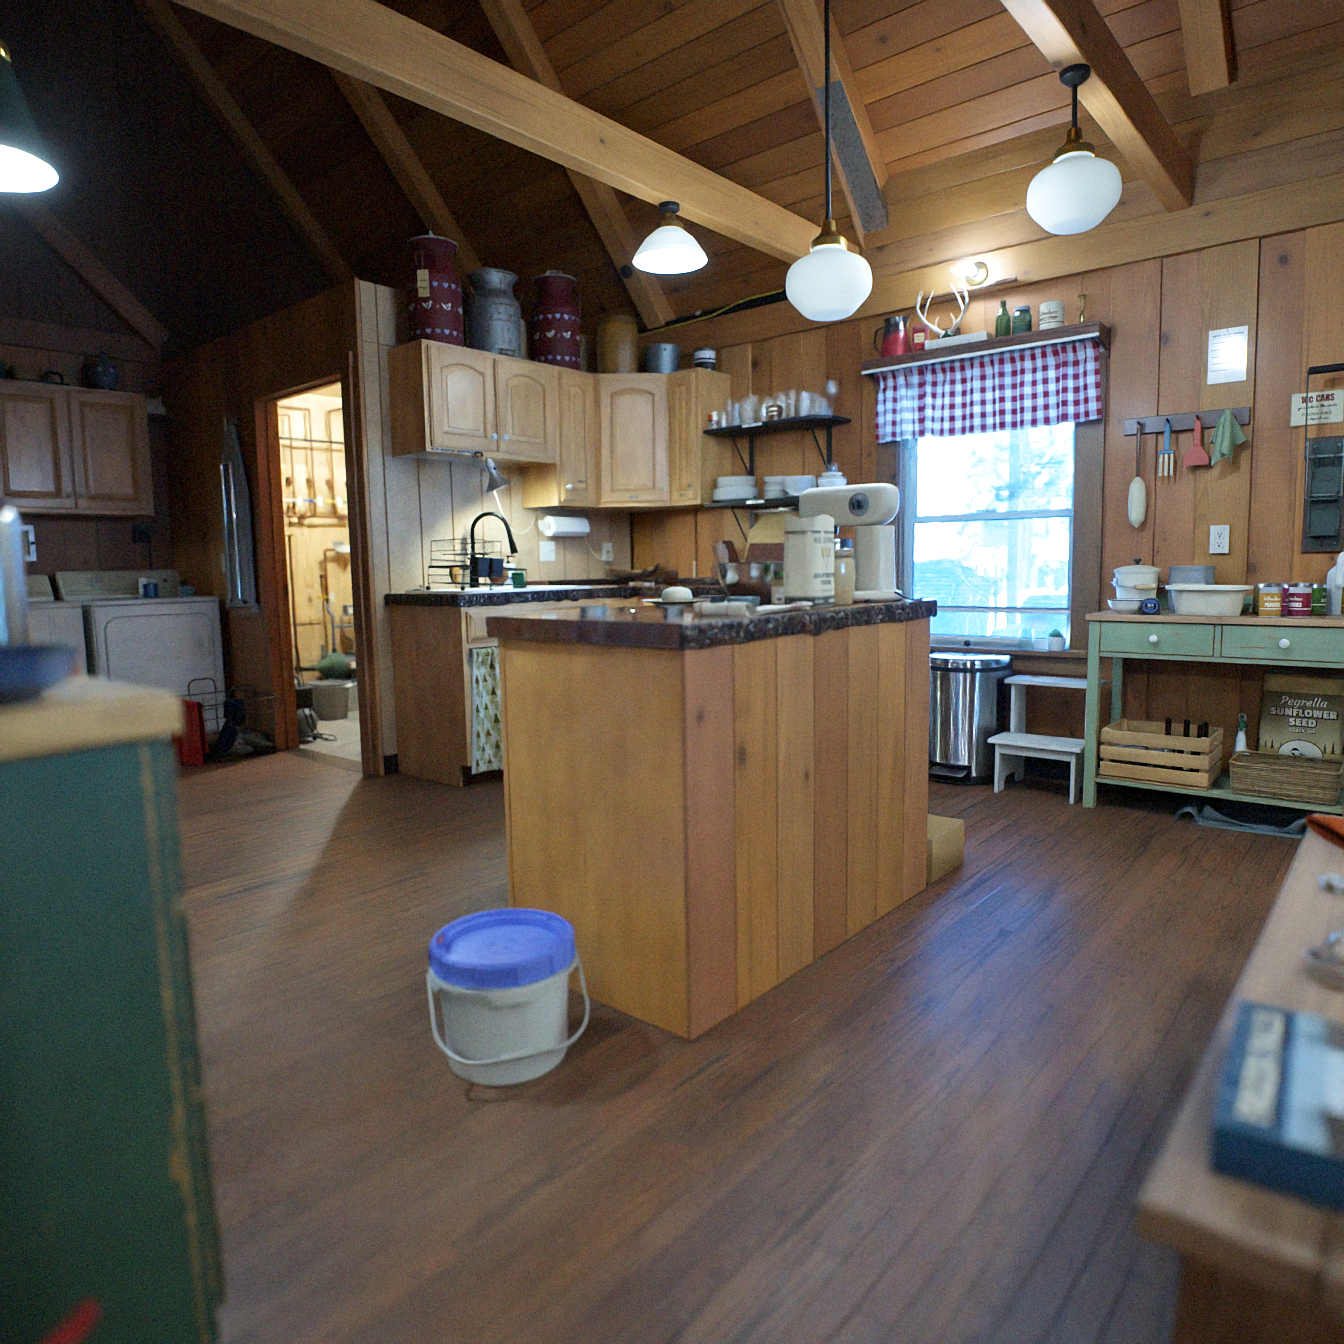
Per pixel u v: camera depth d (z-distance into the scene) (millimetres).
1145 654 3554
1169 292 3759
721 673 1980
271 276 6469
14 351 5313
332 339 4495
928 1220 1414
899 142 4345
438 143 5474
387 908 2790
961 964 2325
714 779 1983
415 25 2609
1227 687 3750
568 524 5303
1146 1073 1805
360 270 6715
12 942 910
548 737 2193
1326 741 3419
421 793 4223
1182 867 3006
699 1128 1666
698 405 5055
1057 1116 1673
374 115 5390
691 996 1967
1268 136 3457
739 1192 1490
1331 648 3145
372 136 5513
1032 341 3969
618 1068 1874
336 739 5617
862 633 2454
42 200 5365
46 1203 944
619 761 2040
